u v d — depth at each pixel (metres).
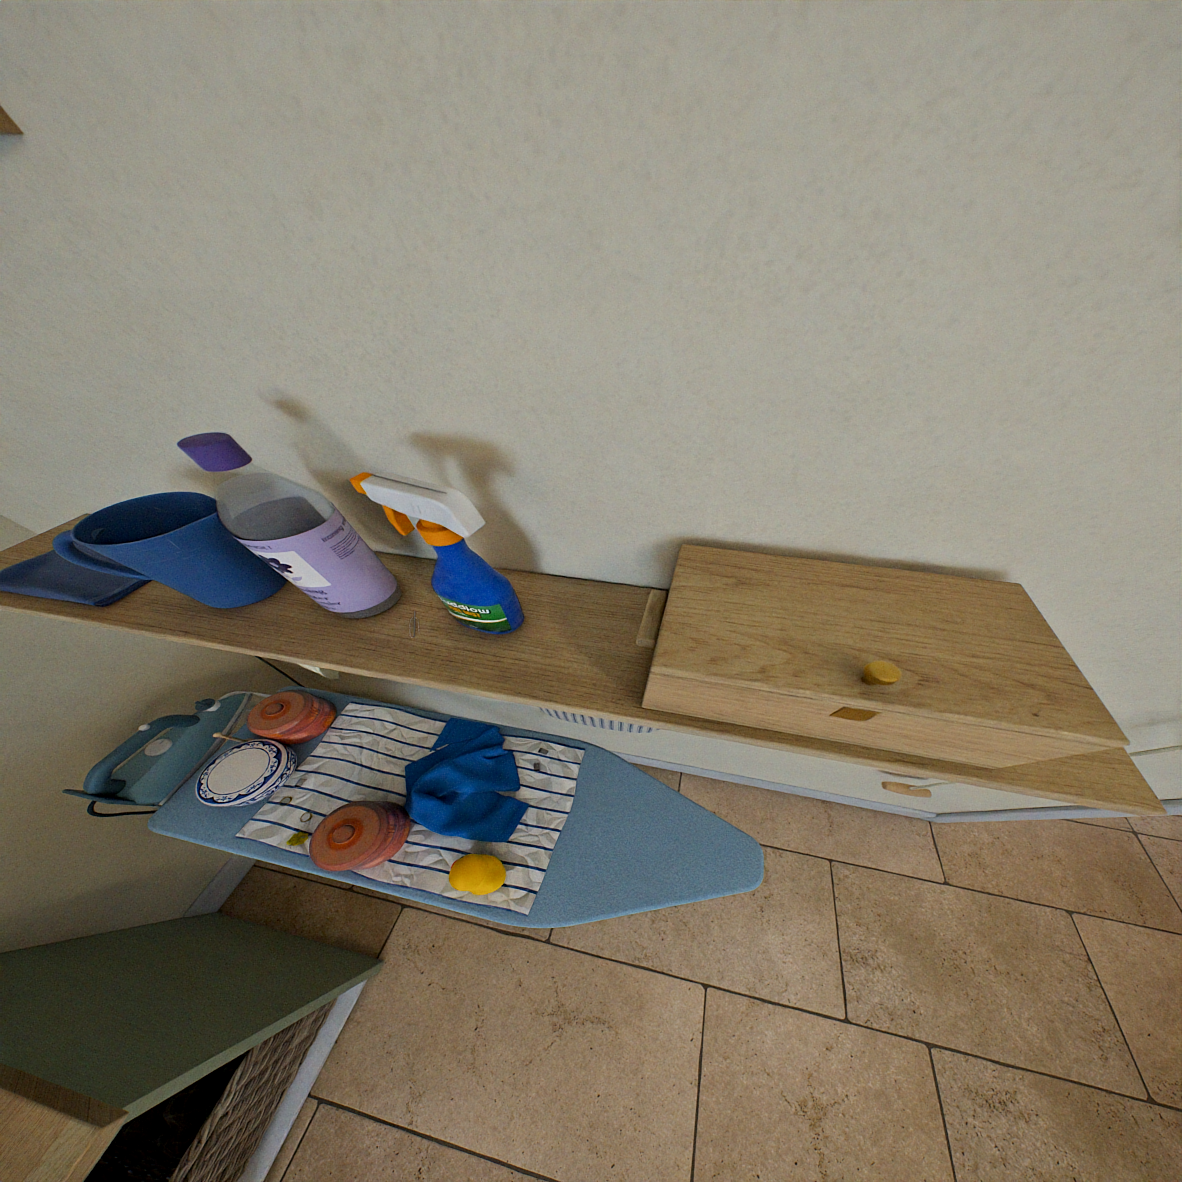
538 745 0.855
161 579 0.411
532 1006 1.117
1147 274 0.190
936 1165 0.932
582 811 0.763
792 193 0.189
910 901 1.289
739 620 0.322
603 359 0.272
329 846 0.642
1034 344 0.221
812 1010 1.113
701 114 0.174
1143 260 0.186
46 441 0.480
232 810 0.763
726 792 1.529
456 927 1.239
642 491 0.368
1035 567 0.357
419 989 1.141
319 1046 1.009
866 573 0.365
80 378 0.380
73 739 0.856
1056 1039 1.075
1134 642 0.419
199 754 0.830
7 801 0.785
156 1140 0.874
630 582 0.503
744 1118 0.980
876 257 0.203
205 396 0.370
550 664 0.416
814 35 0.153
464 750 0.833
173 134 0.213
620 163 0.191
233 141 0.211
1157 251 0.183
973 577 0.382
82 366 0.367
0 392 0.419
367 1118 0.979
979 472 0.291
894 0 0.144
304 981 0.970
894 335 0.229
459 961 1.183
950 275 0.203
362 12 0.168
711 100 0.170
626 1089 1.012
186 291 0.287
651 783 0.801
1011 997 1.132
